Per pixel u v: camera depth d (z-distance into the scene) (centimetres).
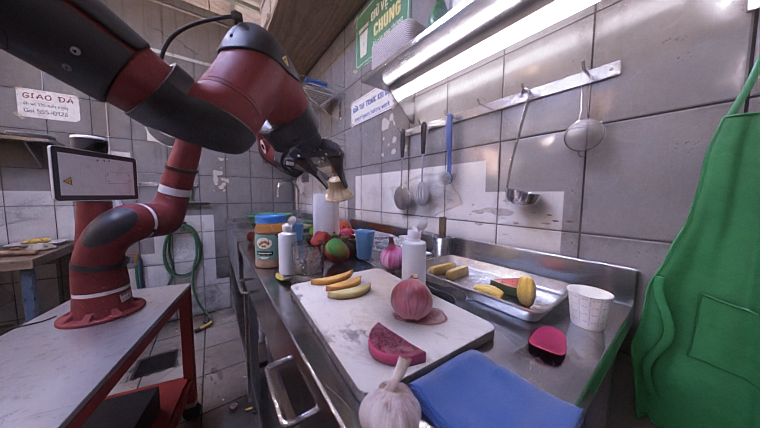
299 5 126.0
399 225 108.8
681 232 40.0
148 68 22.1
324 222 106.3
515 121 66.0
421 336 34.6
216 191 209.6
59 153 66.8
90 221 75.2
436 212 90.6
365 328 36.6
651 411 45.9
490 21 59.9
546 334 37.5
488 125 72.4
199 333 179.9
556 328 39.7
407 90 89.3
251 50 30.6
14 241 148.3
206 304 210.7
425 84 82.6
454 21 60.0
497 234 71.5
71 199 69.6
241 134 29.2
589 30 52.4
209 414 113.6
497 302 44.9
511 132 67.0
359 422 23.0
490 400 25.0
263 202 232.8
